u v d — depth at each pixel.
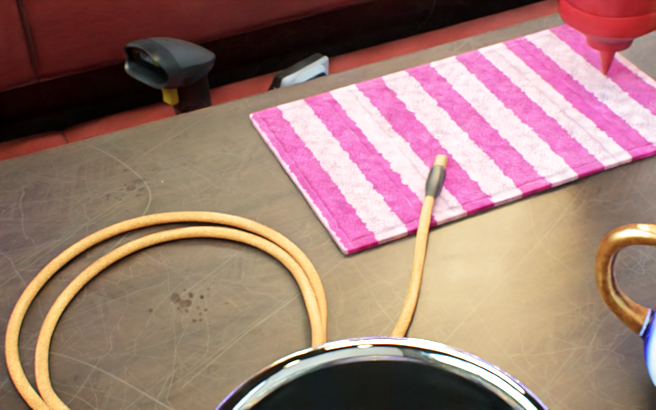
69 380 0.685
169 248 0.774
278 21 1.409
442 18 1.567
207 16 1.354
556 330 0.701
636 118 0.863
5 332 0.718
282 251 0.757
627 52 0.942
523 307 0.717
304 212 0.798
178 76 1.191
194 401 0.668
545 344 0.692
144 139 0.874
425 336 0.701
